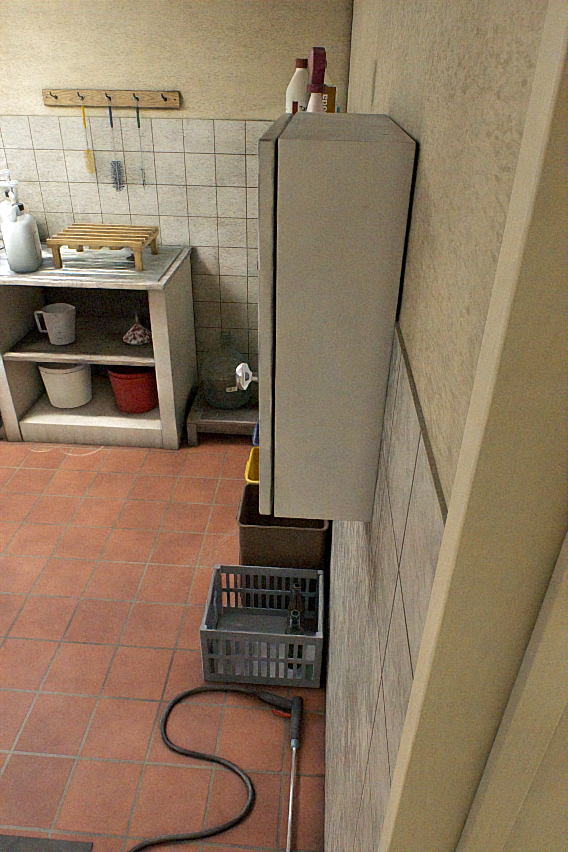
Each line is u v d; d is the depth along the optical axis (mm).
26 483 2868
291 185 591
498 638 343
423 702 377
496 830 429
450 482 381
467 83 384
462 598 328
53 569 2392
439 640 346
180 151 2924
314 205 600
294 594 2137
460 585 323
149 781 1696
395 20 837
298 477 773
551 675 338
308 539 2054
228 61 2718
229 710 1890
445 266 427
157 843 1560
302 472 769
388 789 542
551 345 250
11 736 1799
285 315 661
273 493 841
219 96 2794
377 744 632
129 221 3113
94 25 2675
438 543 388
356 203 596
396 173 580
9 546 2498
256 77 2745
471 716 381
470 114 373
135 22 2660
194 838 1567
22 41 2723
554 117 207
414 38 638
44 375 3144
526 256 232
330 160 577
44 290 3321
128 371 3320
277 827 1600
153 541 2544
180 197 3036
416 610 452
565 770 406
